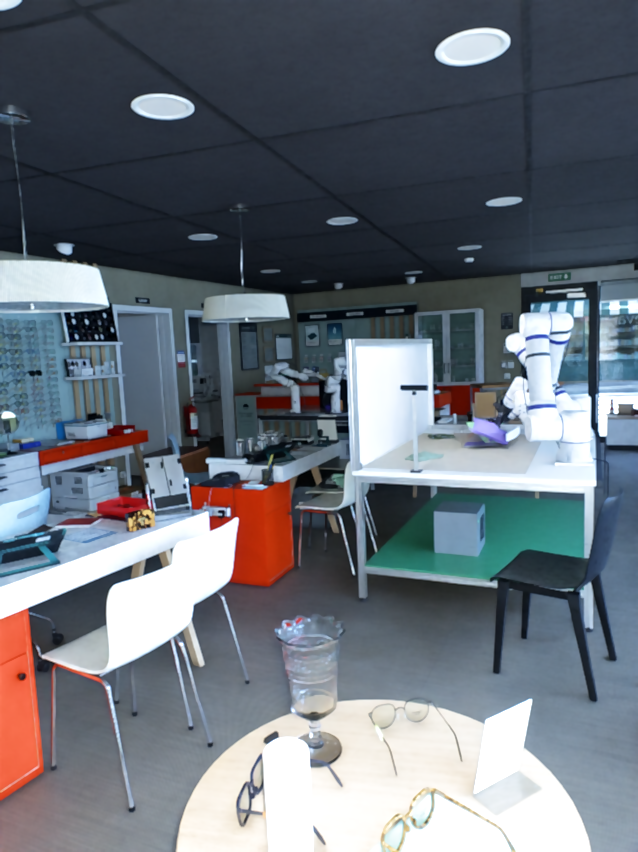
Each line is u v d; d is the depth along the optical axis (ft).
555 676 9.192
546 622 10.951
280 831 2.853
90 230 15.624
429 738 3.902
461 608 11.672
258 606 12.178
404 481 11.537
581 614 8.534
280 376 22.379
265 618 11.614
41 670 10.023
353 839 3.135
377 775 3.588
